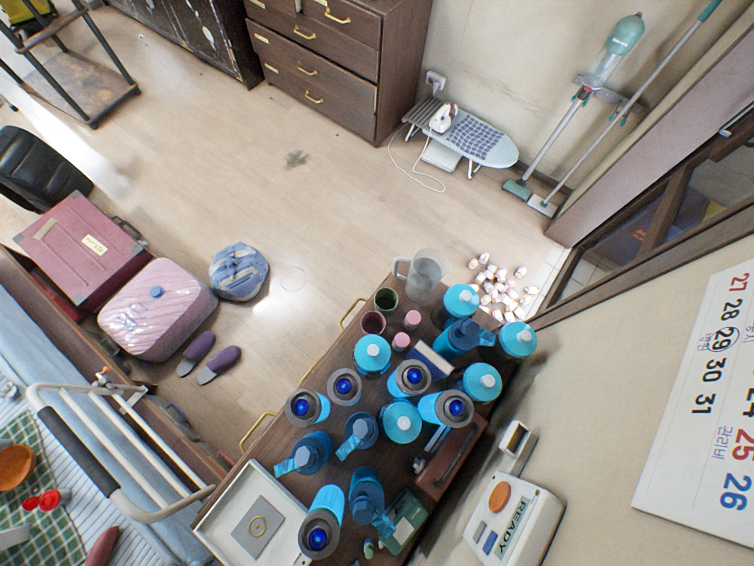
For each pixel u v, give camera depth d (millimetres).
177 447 1223
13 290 1450
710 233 499
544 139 1875
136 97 2309
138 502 941
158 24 2384
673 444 337
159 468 915
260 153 2129
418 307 972
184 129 2198
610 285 707
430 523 777
